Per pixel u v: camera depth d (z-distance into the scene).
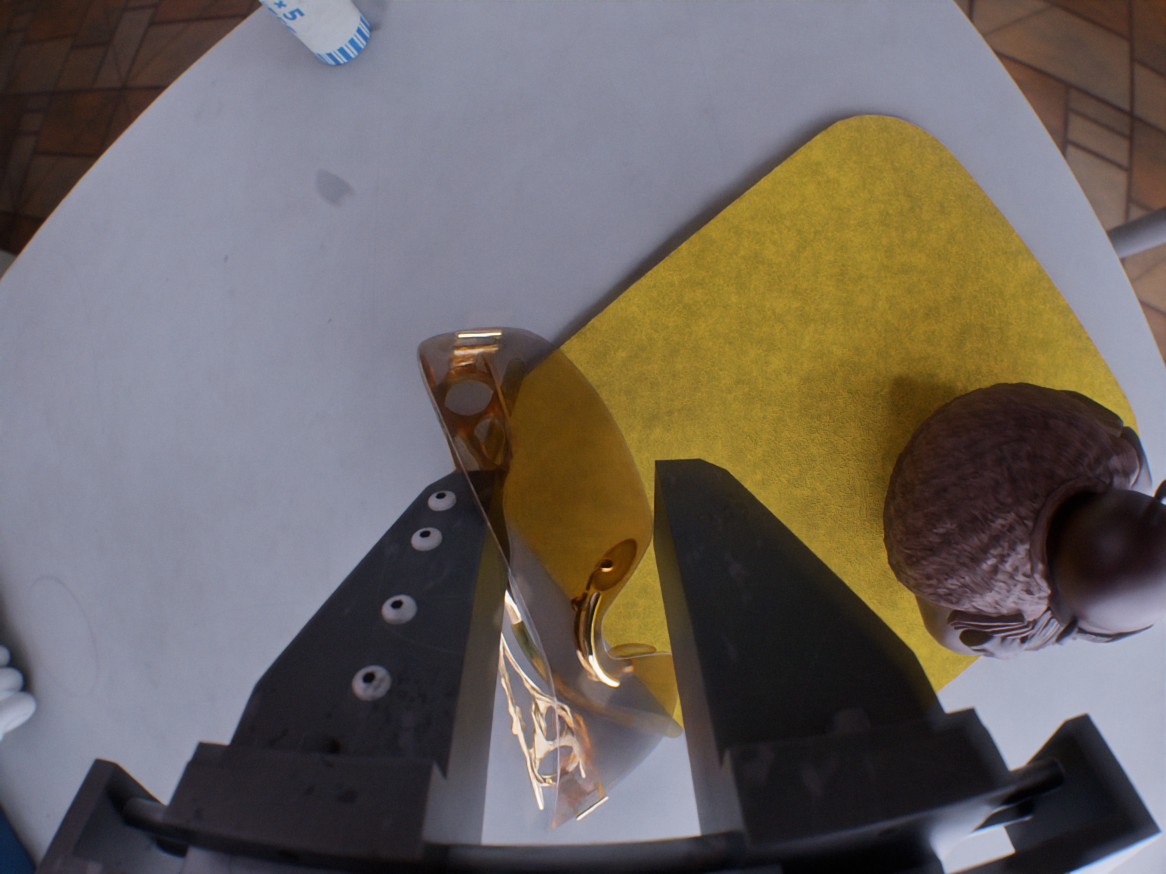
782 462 0.150
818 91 0.148
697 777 0.080
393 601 0.090
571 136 0.160
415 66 0.167
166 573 0.189
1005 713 0.144
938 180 0.140
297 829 0.052
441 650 0.083
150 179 0.186
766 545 0.099
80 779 0.209
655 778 0.162
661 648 0.157
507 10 0.161
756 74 0.151
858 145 0.144
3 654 0.201
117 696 0.198
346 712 0.073
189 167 0.182
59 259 0.196
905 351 0.144
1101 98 0.707
